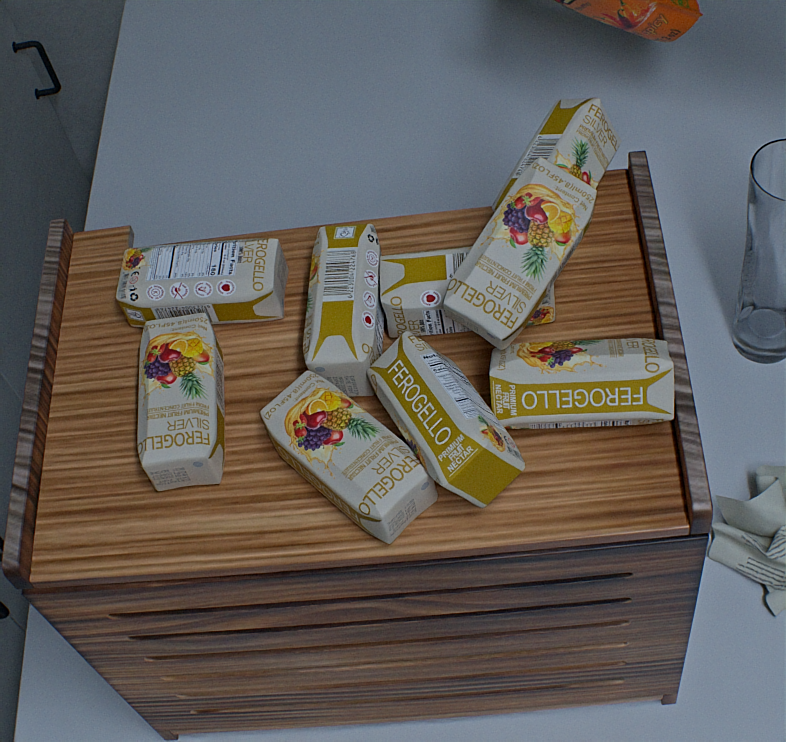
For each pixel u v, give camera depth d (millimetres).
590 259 790
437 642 814
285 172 1293
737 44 1303
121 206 1303
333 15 1414
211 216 1276
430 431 676
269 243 783
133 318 798
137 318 796
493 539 698
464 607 766
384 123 1310
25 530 730
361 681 873
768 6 1328
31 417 768
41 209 1801
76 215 1962
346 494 686
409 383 699
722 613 977
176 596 743
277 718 940
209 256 782
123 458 762
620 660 855
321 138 1312
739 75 1278
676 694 924
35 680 1031
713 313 1127
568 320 768
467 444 660
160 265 784
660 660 858
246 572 717
